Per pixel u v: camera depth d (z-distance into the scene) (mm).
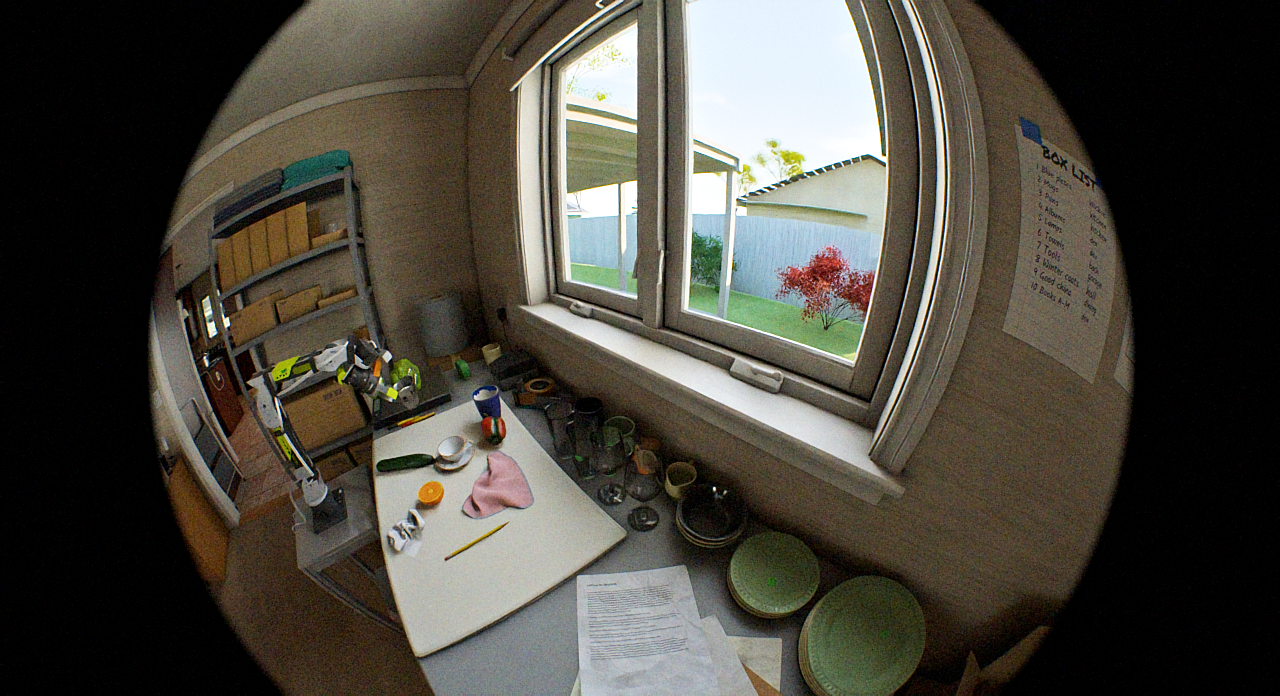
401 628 534
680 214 620
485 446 760
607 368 836
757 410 493
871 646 225
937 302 236
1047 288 100
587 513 586
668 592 433
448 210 1382
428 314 1251
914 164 253
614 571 475
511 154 860
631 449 707
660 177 595
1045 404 120
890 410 326
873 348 412
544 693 240
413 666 468
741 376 585
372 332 1020
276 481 947
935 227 243
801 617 349
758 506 572
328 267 959
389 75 656
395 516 491
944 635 202
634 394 779
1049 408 113
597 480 694
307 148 561
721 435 594
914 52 126
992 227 150
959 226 184
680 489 603
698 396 549
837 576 407
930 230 263
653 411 742
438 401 941
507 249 1149
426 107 982
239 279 393
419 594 342
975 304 199
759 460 537
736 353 628
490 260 1376
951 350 231
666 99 510
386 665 405
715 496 577
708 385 572
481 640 306
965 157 138
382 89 712
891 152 273
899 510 330
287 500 874
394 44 440
